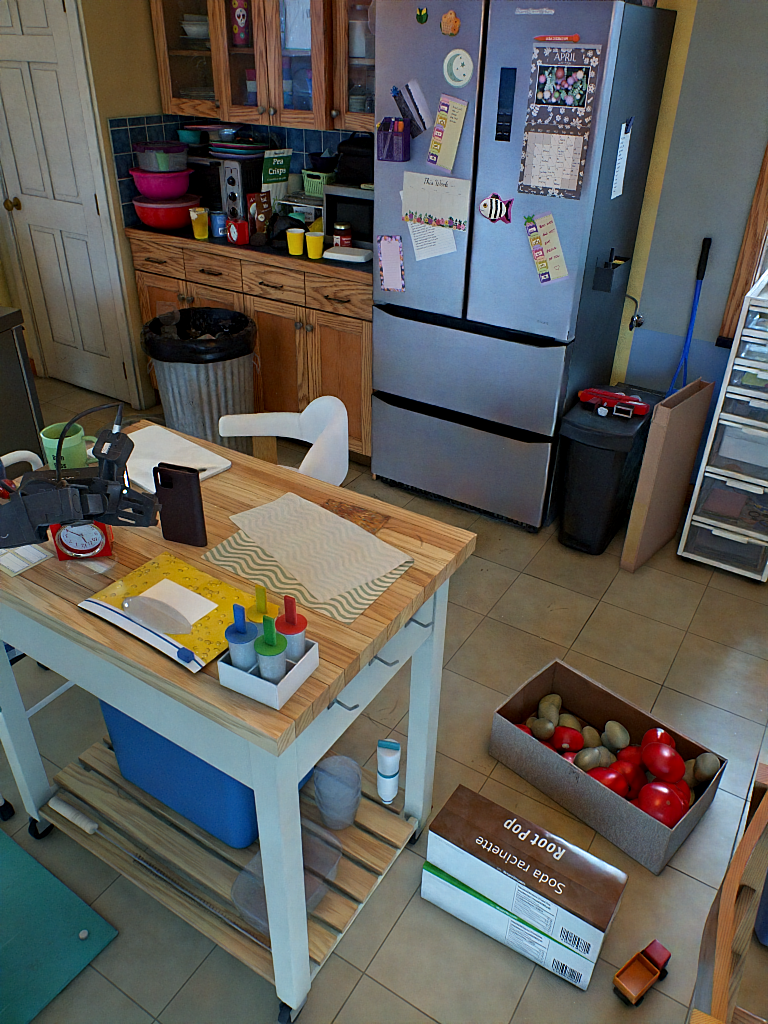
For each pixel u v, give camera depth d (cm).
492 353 276.4
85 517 112.8
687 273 293.3
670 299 300.9
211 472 162.8
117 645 117.9
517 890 158.4
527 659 247.7
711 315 295.4
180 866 171.0
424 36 240.0
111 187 346.1
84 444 160.4
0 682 162.3
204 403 320.9
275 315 334.7
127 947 167.3
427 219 266.7
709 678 242.0
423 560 138.7
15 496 106.1
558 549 301.4
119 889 178.6
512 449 289.7
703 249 283.4
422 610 145.5
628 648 253.2
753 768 212.2
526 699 220.2
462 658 247.5
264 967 152.8
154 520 118.1
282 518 149.1
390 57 248.7
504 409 283.9
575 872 157.5
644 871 185.2
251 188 355.2
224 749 120.0
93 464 166.6
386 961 165.9
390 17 243.0
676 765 188.8
